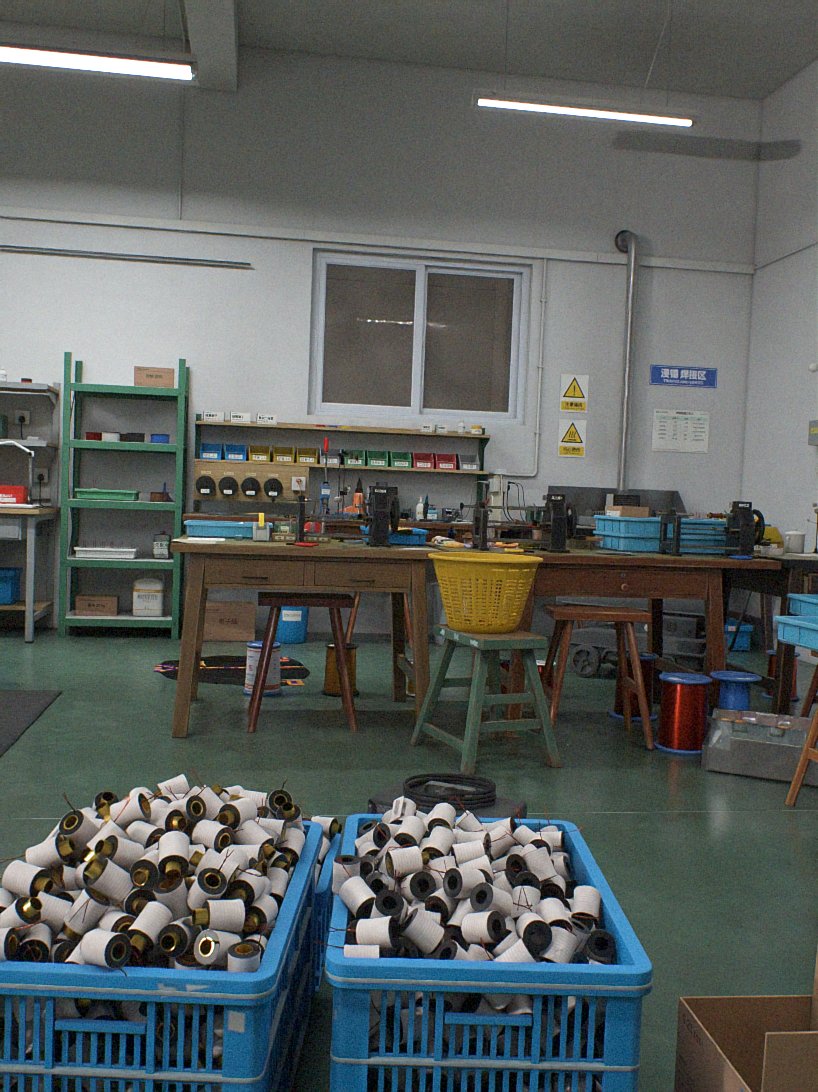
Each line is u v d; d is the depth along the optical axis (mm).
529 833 1757
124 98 6517
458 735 4051
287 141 6687
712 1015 1527
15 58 5035
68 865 1497
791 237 6722
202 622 4487
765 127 7115
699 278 7171
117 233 6555
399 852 1527
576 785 3400
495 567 3562
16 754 3517
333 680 4739
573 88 6960
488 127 6885
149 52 5034
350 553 3914
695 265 7120
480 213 6908
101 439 6464
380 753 3722
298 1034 1709
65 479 6165
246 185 6662
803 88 6630
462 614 3643
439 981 1283
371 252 6829
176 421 6675
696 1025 1454
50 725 3956
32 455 5980
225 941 1273
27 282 6487
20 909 1295
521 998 1333
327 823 2097
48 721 4021
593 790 3348
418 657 3989
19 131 6431
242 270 6687
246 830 1529
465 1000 1349
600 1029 1341
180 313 6642
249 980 1230
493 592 3591
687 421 7210
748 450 7217
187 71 5087
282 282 6731
